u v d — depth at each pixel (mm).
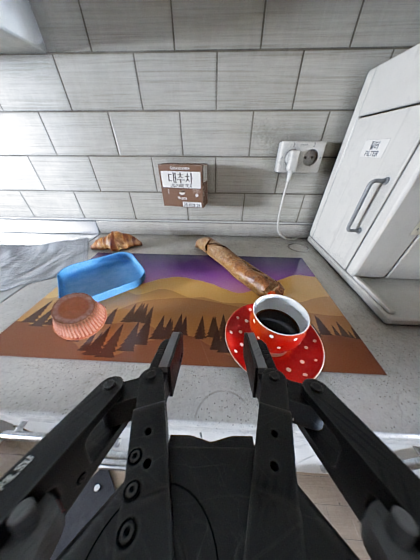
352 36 379
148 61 414
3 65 429
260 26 376
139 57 411
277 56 400
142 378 87
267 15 368
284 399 76
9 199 629
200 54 404
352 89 426
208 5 364
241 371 261
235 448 60
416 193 300
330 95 434
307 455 465
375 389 242
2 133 512
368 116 382
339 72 410
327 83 422
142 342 297
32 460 56
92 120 485
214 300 381
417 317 319
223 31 383
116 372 259
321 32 377
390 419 215
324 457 72
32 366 266
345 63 402
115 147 520
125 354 280
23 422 297
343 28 373
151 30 387
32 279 440
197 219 641
